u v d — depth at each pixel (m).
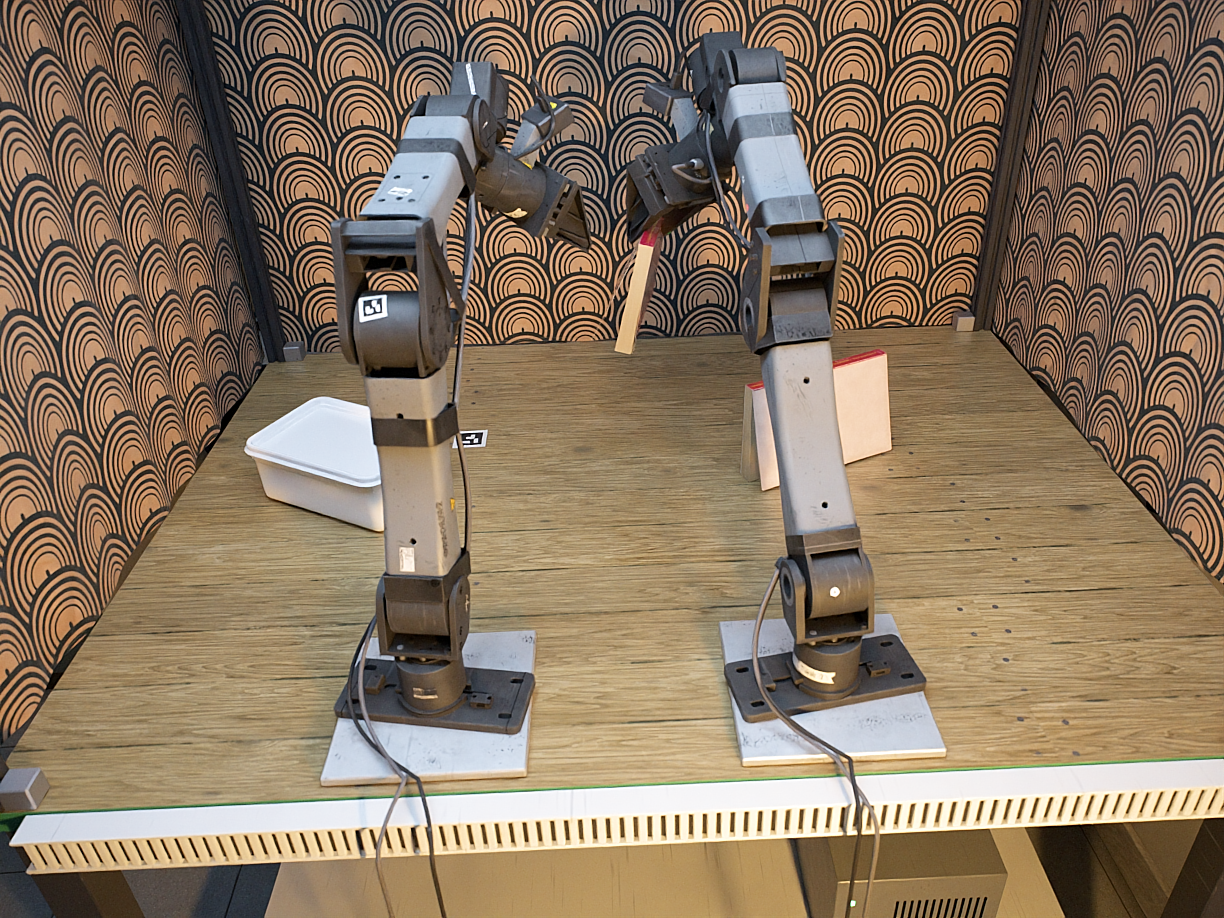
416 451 0.831
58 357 1.053
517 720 0.908
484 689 0.944
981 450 1.330
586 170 1.531
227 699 0.974
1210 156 1.047
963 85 1.479
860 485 1.266
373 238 0.782
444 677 0.900
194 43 1.389
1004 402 1.445
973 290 1.673
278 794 0.870
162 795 0.873
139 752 0.918
